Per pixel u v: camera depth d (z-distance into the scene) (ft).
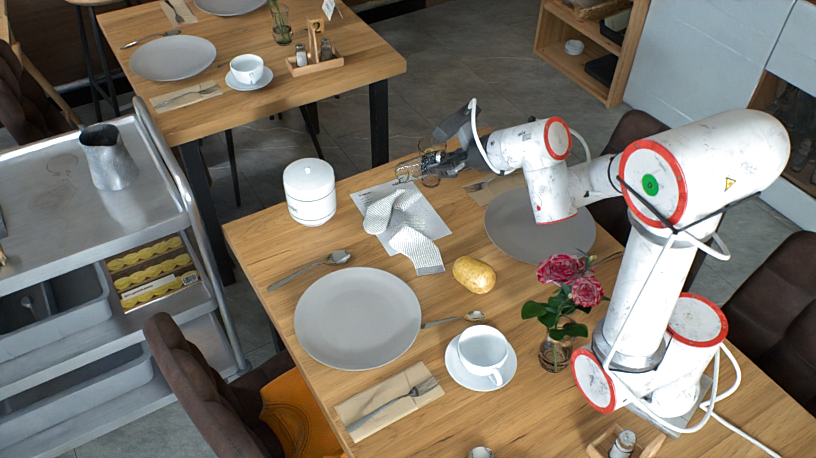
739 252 8.389
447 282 4.810
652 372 3.444
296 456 4.771
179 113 6.216
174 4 7.688
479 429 4.004
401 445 3.926
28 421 5.760
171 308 5.665
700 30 8.803
